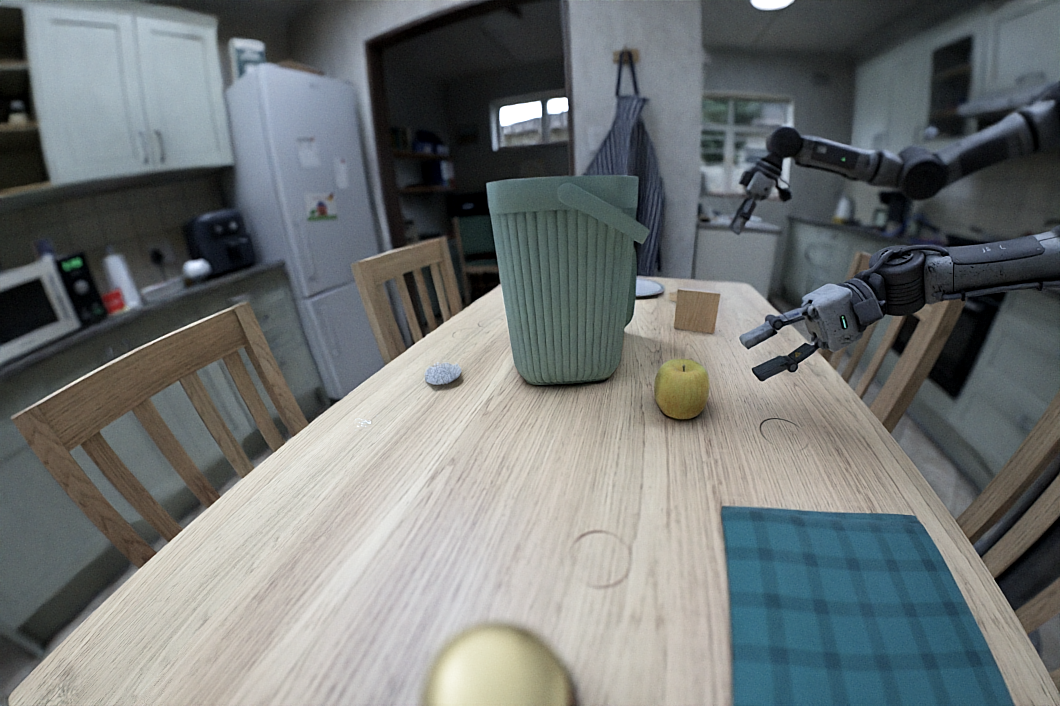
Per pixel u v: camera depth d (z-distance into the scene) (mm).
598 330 450
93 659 105
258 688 139
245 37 1218
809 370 487
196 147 1016
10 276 397
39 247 543
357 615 203
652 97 1232
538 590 229
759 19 1733
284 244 1363
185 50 815
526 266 404
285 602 203
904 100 1282
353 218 1683
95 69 523
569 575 239
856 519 232
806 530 233
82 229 755
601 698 154
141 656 126
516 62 2838
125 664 115
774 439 354
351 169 1602
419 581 235
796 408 402
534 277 411
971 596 134
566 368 477
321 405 1783
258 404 531
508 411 453
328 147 1423
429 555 258
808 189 2661
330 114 1381
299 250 1380
